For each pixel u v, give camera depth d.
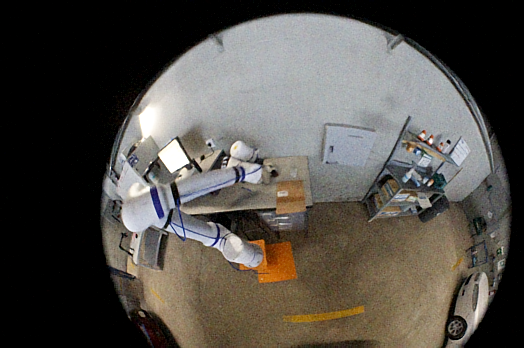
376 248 1.532
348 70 0.347
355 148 0.923
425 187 0.978
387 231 1.654
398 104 0.496
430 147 0.575
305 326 1.045
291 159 1.060
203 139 0.699
